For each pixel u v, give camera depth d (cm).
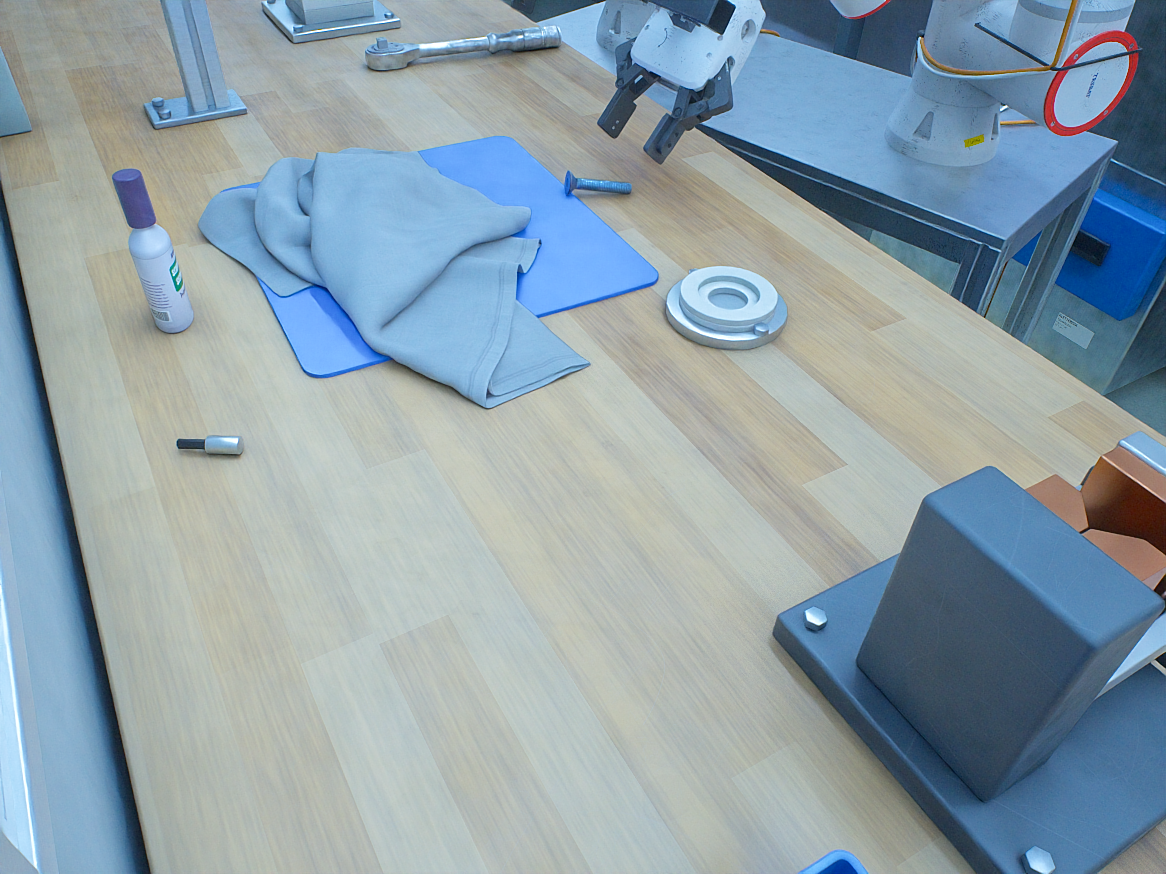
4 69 91.1
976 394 67.9
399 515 56.9
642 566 54.5
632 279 77.5
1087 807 42.1
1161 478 41.4
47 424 66.8
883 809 43.8
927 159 118.0
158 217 83.4
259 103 103.2
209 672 48.1
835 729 46.9
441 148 95.3
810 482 60.3
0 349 58.2
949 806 41.9
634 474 60.4
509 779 44.3
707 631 51.1
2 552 32.4
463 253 77.3
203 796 43.1
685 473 60.6
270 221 75.8
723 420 64.7
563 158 95.3
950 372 69.8
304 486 58.5
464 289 74.1
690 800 43.8
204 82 98.8
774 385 67.9
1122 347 185.1
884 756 45.0
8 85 92.1
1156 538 41.3
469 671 48.7
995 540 36.9
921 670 42.6
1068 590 35.1
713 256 81.5
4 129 94.3
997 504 38.5
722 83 82.8
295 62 112.8
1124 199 174.9
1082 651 33.9
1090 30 95.0
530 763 44.9
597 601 52.5
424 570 53.7
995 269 107.0
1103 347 188.8
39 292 73.8
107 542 54.5
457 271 74.5
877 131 125.0
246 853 41.2
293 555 54.3
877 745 45.2
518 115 103.1
